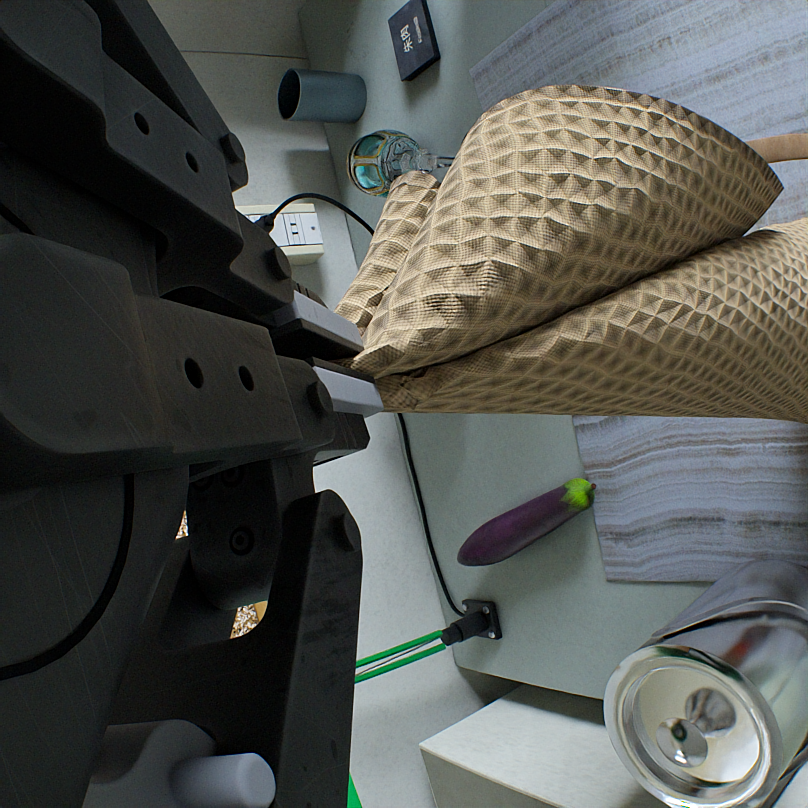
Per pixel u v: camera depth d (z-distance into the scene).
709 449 0.473
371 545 0.810
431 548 0.829
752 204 0.197
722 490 0.468
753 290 0.182
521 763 0.619
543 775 0.581
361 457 0.824
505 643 0.740
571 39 0.493
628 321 0.154
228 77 0.800
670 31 0.411
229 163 0.082
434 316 0.126
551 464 0.630
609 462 0.564
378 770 0.752
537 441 0.641
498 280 0.131
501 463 0.693
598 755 0.588
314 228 0.786
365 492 0.818
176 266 0.065
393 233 0.155
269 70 0.840
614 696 0.400
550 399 0.161
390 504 0.836
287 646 0.055
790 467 0.413
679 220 0.163
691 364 0.175
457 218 0.134
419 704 0.806
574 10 0.480
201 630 0.072
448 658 0.844
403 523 0.842
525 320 0.145
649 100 0.150
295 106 0.781
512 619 0.722
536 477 0.651
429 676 0.822
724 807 0.325
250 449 0.055
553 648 0.670
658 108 0.150
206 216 0.058
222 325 0.053
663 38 0.418
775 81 0.354
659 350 0.163
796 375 0.219
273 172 0.819
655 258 0.167
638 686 0.395
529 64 0.540
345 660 0.064
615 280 0.161
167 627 0.066
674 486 0.508
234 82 0.804
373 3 0.715
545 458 0.636
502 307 0.134
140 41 0.064
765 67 0.356
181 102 0.072
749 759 0.320
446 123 0.657
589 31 0.474
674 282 0.166
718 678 0.326
